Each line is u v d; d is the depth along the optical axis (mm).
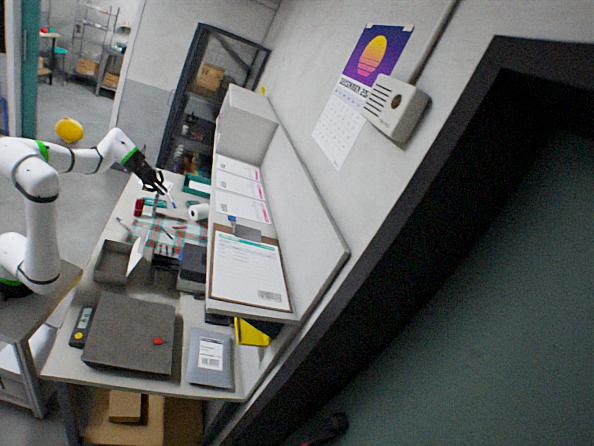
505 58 393
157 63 2794
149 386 865
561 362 401
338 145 859
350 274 649
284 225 1029
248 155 1475
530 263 497
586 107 329
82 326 882
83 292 1012
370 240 616
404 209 545
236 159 1473
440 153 491
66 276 1164
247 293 770
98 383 787
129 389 832
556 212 470
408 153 581
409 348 718
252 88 2410
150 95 2959
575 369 381
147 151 3296
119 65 5146
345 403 868
